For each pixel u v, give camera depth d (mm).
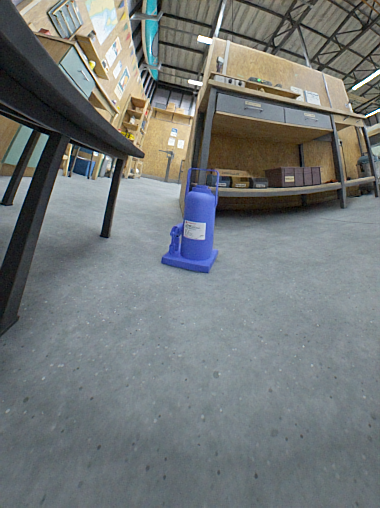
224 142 1534
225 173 1131
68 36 1141
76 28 1213
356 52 5060
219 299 178
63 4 946
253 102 1214
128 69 2982
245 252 402
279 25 4293
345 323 105
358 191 1734
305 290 196
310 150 1827
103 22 1699
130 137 2949
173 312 133
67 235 243
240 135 1482
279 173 1066
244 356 76
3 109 138
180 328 107
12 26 54
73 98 133
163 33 4594
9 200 227
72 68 834
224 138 1556
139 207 796
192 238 330
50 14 854
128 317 103
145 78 4634
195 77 6191
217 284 224
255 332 110
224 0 2881
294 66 2535
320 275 240
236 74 2026
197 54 5257
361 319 104
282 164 1613
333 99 2496
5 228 148
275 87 1763
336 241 424
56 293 93
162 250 344
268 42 4771
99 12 1546
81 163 1352
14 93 91
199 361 67
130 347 66
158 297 158
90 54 1494
